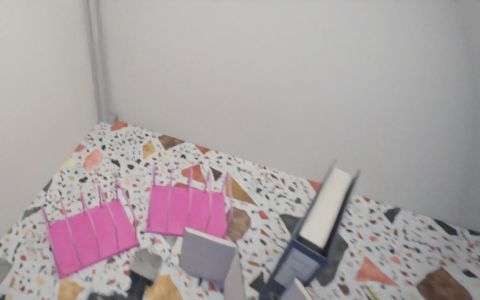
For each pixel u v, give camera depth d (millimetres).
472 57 738
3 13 772
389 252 951
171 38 1047
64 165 1224
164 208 1055
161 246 977
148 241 990
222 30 956
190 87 1133
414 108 857
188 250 844
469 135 839
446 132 859
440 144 884
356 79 876
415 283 885
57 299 870
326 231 681
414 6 727
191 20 980
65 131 1180
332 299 859
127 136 1335
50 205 1092
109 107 1383
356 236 990
